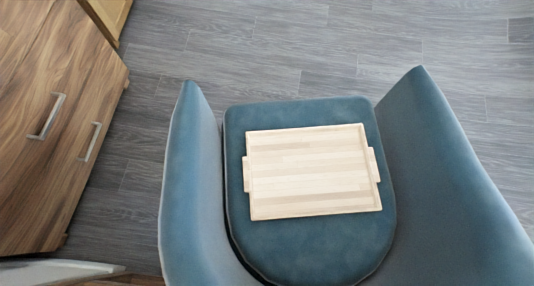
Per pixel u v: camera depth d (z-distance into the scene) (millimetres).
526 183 1302
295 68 1484
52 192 1016
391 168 893
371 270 757
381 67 1498
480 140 1367
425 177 750
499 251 548
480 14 1621
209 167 766
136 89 1415
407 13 1625
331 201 798
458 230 625
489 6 1636
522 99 1444
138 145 1315
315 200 798
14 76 844
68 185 1081
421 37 1569
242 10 1605
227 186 830
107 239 1174
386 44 1549
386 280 734
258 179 815
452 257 604
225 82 1444
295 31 1565
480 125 1394
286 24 1580
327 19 1599
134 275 1090
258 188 805
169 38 1526
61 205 1067
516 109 1426
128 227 1191
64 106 1003
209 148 792
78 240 1171
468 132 1380
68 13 980
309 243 766
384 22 1600
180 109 722
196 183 661
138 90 1413
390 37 1566
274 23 1580
